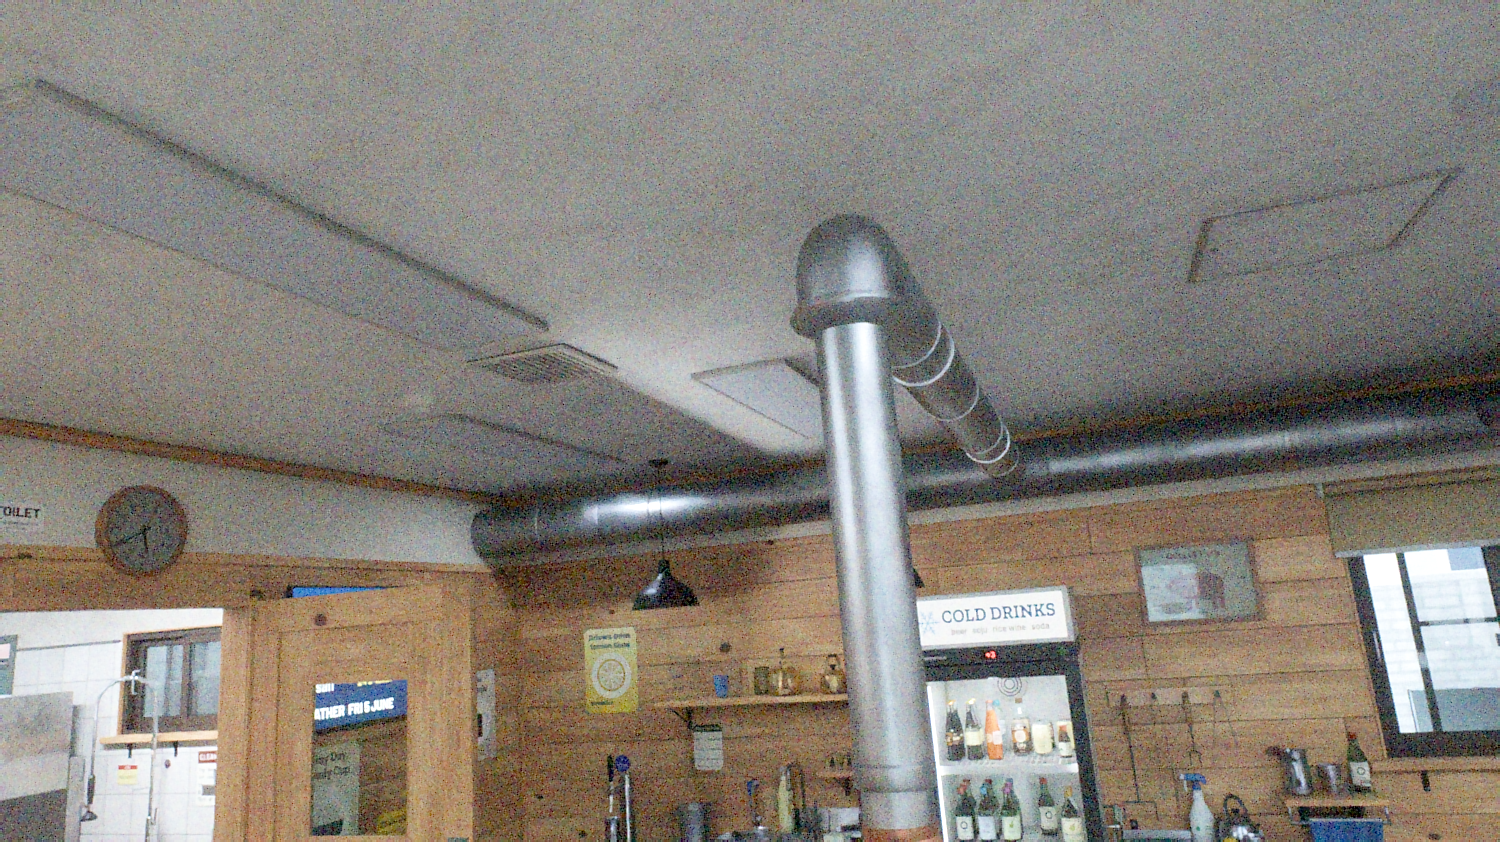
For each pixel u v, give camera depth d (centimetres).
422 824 310.2
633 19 117.2
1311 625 383.4
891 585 129.1
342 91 127.7
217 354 233.9
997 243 200.1
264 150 141.1
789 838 424.1
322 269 181.7
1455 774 358.4
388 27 115.2
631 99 134.9
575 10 114.7
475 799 306.4
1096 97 144.1
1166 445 376.0
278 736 335.2
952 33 125.1
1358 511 382.4
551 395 299.1
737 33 121.6
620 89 132.2
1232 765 384.0
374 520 419.0
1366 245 218.6
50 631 545.3
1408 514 376.3
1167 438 377.0
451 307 207.7
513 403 305.7
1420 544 373.2
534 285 203.9
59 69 118.4
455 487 464.1
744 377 287.1
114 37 113.2
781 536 467.3
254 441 331.7
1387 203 194.5
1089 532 418.1
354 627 332.7
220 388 263.5
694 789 460.1
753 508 432.6
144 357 231.9
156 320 207.6
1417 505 375.8
